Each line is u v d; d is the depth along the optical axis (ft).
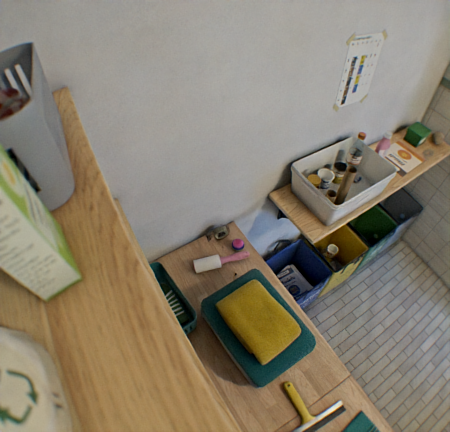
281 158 3.623
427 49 3.491
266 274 3.569
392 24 2.772
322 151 3.868
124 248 0.918
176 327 1.923
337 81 3.070
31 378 0.514
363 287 6.460
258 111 2.818
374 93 3.633
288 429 2.524
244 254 3.613
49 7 1.295
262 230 4.827
